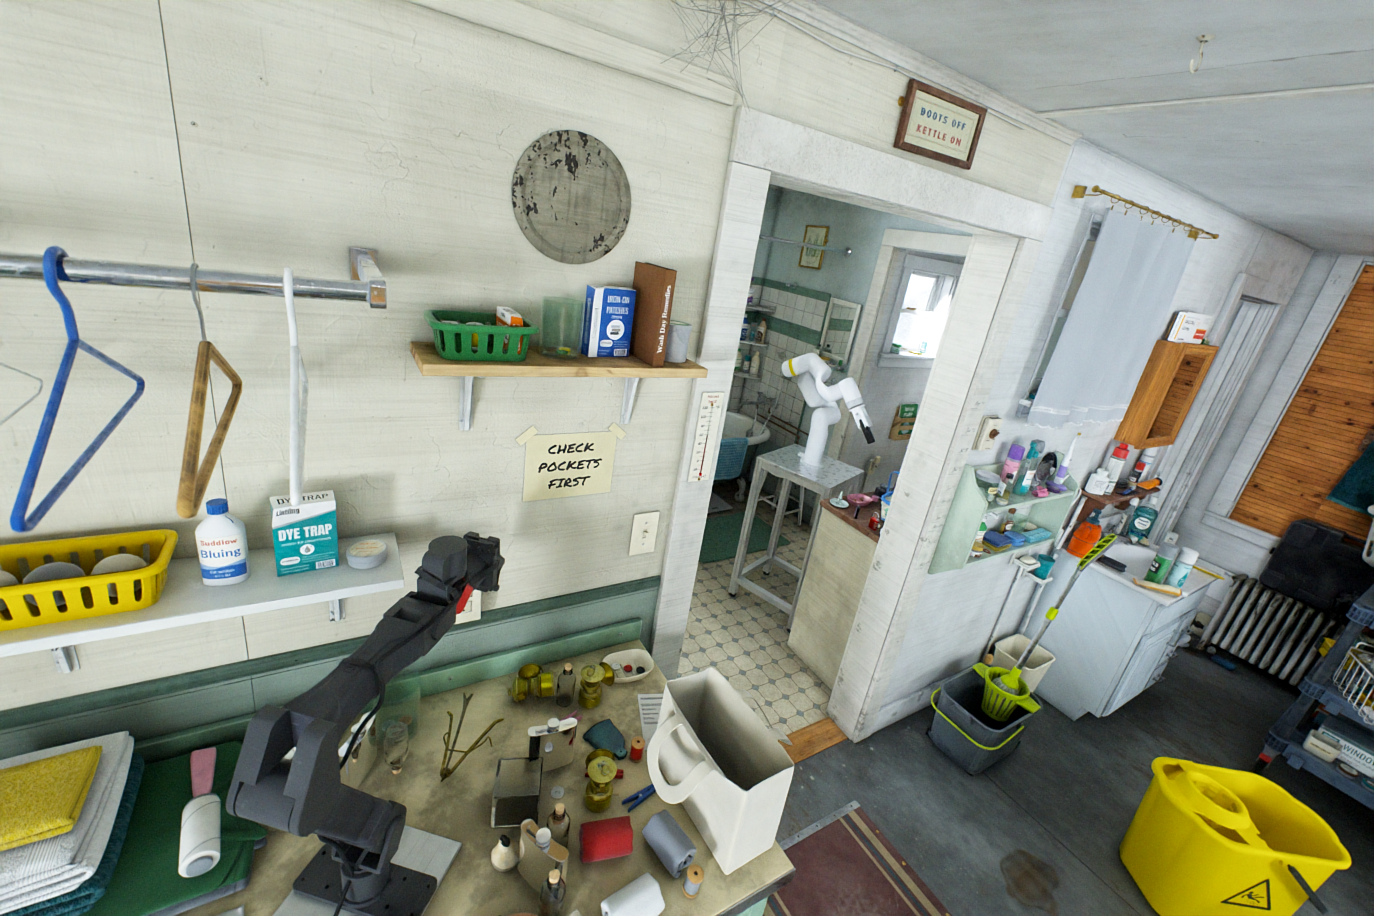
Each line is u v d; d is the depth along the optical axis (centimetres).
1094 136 166.0
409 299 93.9
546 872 88.0
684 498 139.1
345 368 92.8
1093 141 171.4
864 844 199.4
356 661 72.7
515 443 113.0
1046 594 282.5
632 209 107.7
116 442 81.4
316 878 85.8
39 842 73.8
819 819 206.0
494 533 118.0
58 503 80.6
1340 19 85.0
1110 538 228.8
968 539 203.5
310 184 81.9
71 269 53.3
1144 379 256.7
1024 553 260.6
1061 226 182.2
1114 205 193.7
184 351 81.5
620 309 106.1
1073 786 237.8
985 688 250.8
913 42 119.8
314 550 91.8
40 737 89.9
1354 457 307.1
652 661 139.2
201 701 100.4
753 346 475.7
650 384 124.2
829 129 123.7
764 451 471.9
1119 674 257.3
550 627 135.0
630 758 115.2
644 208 108.8
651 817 99.6
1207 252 245.7
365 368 94.3
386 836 82.5
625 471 129.4
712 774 100.6
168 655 95.0
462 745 112.6
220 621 97.2
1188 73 112.6
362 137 83.0
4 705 86.0
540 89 92.4
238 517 92.8
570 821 101.8
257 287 60.9
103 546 82.1
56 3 64.5
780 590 340.6
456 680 124.6
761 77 111.2
